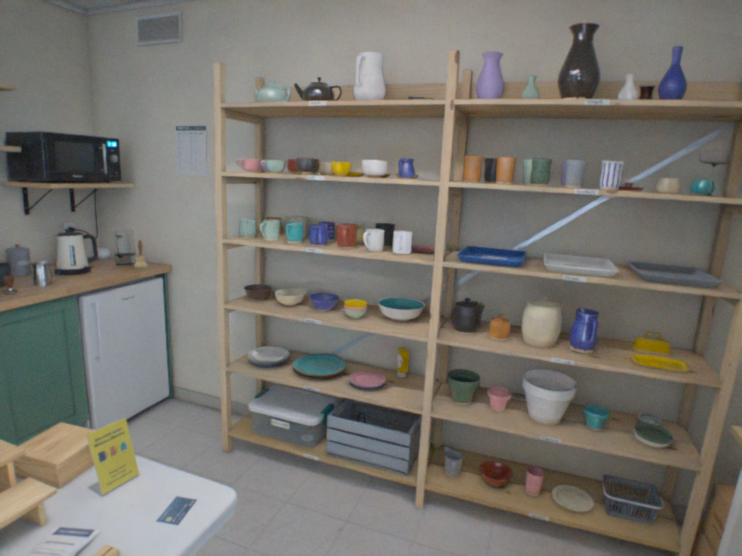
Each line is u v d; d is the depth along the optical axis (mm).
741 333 1542
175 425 2710
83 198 2879
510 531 1992
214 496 1073
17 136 2307
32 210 2582
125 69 2706
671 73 1591
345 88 2238
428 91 2104
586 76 1652
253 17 2359
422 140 2174
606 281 1667
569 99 1601
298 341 2621
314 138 2363
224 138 2150
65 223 2756
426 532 1970
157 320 2813
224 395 2401
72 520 967
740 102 1427
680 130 1806
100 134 2864
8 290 2040
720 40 1703
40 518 936
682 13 1730
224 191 2197
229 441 2466
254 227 2271
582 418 2002
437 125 2137
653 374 1666
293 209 2479
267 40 2355
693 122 1785
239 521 1980
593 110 1693
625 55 1825
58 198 2722
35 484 970
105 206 2957
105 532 941
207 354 2877
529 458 2272
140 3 2565
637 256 1944
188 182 2690
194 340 2893
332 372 2278
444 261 1879
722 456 1962
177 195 2735
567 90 1701
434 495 2211
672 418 2008
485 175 1981
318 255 2477
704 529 1719
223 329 2323
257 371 2339
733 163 1725
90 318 2366
